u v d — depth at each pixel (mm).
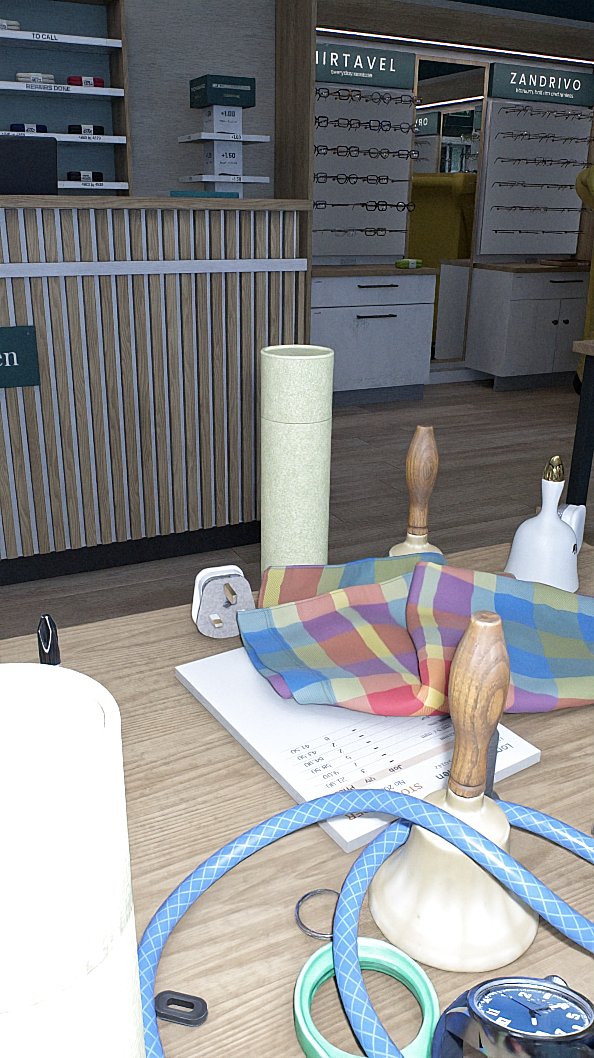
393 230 4771
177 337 2407
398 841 415
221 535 2753
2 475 2316
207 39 4120
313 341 4490
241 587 648
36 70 3823
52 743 167
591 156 5259
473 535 2925
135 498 2514
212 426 2571
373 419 4485
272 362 592
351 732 530
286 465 614
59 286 2218
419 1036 331
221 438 2574
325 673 562
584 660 605
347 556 2732
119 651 636
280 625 643
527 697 556
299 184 4245
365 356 4662
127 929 182
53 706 179
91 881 164
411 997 360
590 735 544
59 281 2214
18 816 147
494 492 3370
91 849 162
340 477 3523
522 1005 299
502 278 5004
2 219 2123
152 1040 326
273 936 390
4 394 2268
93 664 618
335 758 504
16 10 3708
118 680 598
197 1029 344
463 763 372
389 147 4668
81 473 2415
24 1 3710
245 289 2449
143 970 358
